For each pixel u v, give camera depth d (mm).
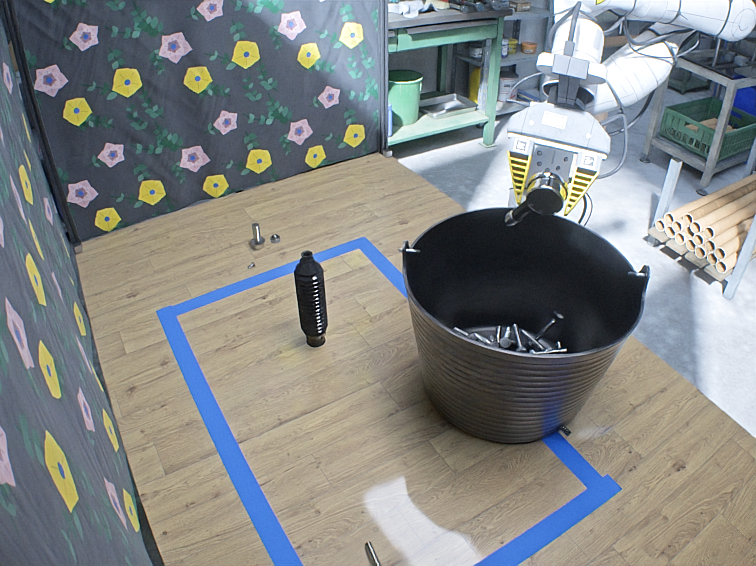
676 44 852
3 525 218
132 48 1064
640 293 733
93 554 379
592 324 867
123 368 926
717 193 2513
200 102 1212
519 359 644
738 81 2575
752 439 788
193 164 1299
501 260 933
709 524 682
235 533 698
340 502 738
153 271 1139
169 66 1136
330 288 1092
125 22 1026
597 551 669
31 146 943
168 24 1083
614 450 792
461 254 910
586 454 790
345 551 682
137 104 1138
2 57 789
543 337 968
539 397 703
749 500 704
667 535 677
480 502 735
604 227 2694
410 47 2721
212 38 1144
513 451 799
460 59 3759
